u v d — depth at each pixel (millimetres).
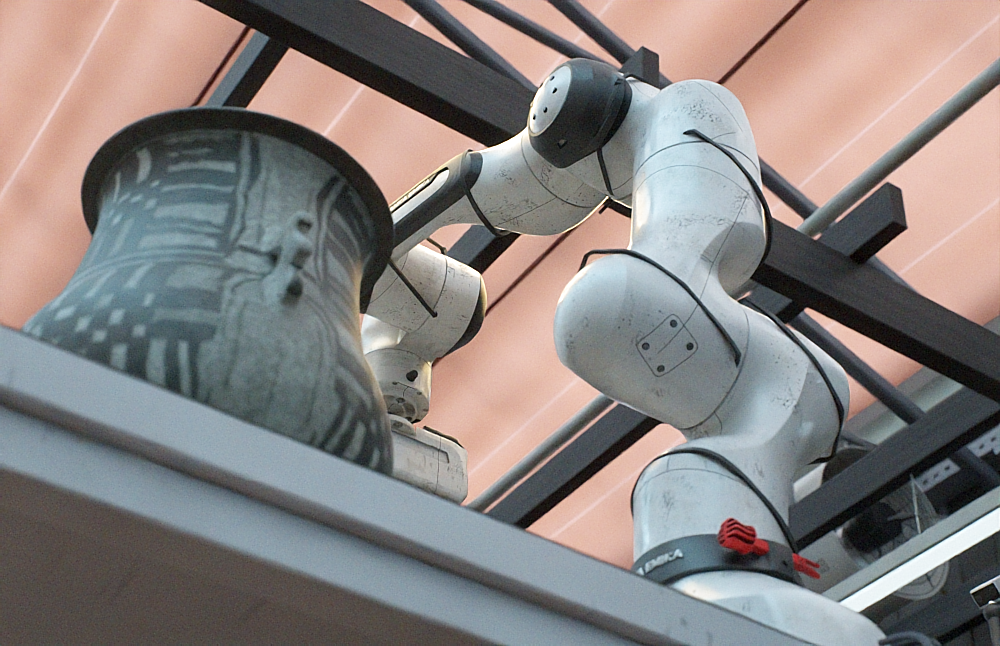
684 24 5194
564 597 821
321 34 2858
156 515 727
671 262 1231
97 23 6109
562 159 1478
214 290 886
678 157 1344
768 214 1346
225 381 848
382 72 2909
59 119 6451
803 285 3286
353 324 980
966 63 5002
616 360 1193
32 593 841
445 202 1672
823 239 3539
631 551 6746
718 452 1144
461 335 1811
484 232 3502
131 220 967
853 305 3337
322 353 893
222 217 955
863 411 5903
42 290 7080
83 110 6346
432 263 1789
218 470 748
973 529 3723
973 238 5343
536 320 6177
